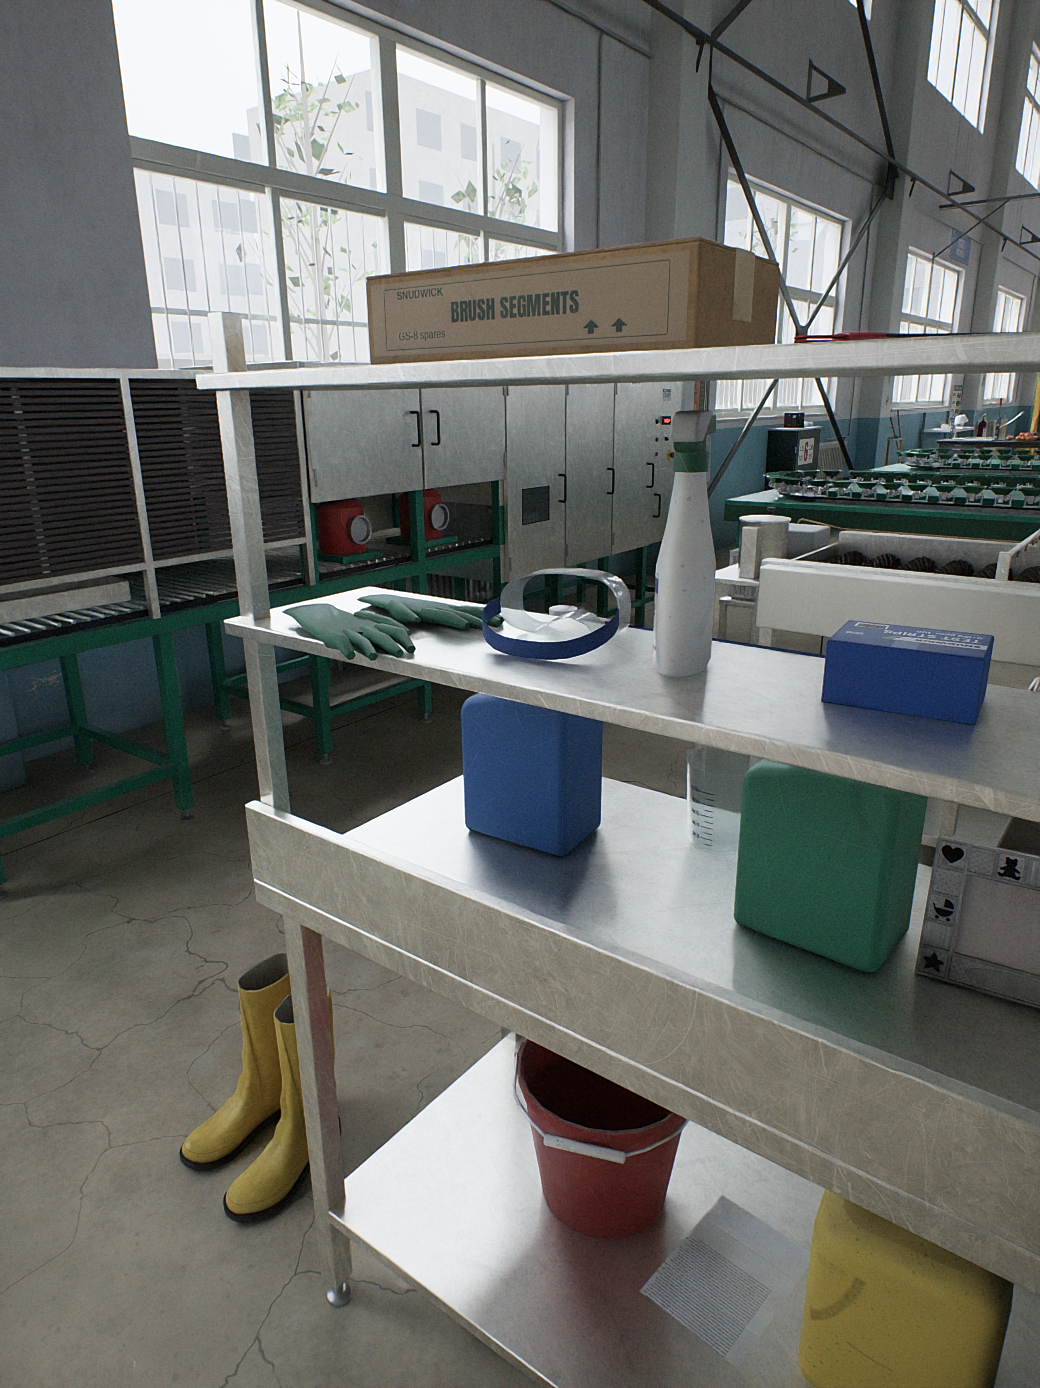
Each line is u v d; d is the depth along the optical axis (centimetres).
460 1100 172.9
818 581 277.7
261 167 451.9
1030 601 243.4
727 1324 130.2
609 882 128.7
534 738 131.6
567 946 95.3
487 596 618.9
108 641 303.0
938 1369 109.7
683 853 136.5
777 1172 155.6
